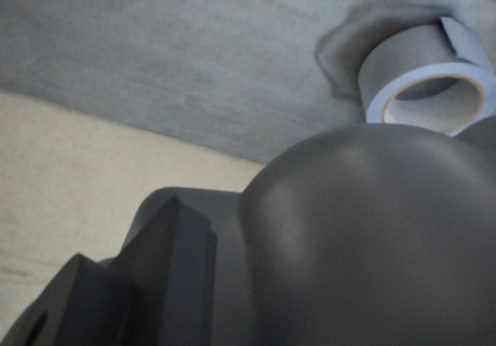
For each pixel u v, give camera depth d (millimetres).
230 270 109
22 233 492
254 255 110
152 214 123
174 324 62
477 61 484
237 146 627
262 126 603
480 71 489
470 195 101
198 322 65
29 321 76
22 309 460
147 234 81
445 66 482
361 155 115
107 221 537
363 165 112
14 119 544
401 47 501
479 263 85
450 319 78
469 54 482
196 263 72
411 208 99
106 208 544
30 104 561
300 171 119
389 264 89
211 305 70
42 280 480
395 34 513
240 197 134
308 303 92
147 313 65
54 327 64
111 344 66
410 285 85
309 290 93
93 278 71
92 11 476
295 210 110
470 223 94
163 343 59
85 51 510
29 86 539
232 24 495
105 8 474
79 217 526
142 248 80
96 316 67
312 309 90
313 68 541
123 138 595
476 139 139
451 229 93
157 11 480
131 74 535
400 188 104
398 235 94
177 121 590
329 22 498
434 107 572
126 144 593
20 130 541
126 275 79
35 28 486
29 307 140
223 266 109
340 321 85
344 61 536
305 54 526
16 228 491
